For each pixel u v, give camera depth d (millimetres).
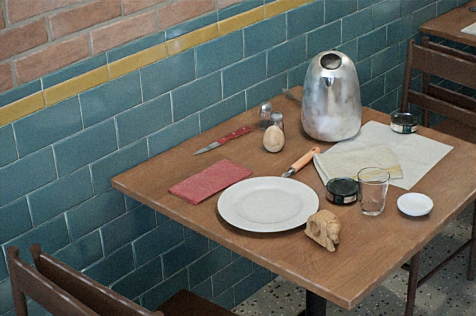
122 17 1905
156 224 2240
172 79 2100
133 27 1939
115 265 2162
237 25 2224
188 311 1976
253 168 2046
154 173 2049
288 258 1682
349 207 1851
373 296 2683
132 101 2017
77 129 1908
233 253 2564
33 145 1820
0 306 1889
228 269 2573
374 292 2703
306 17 2455
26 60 1728
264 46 2345
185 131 2205
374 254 1675
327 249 1703
